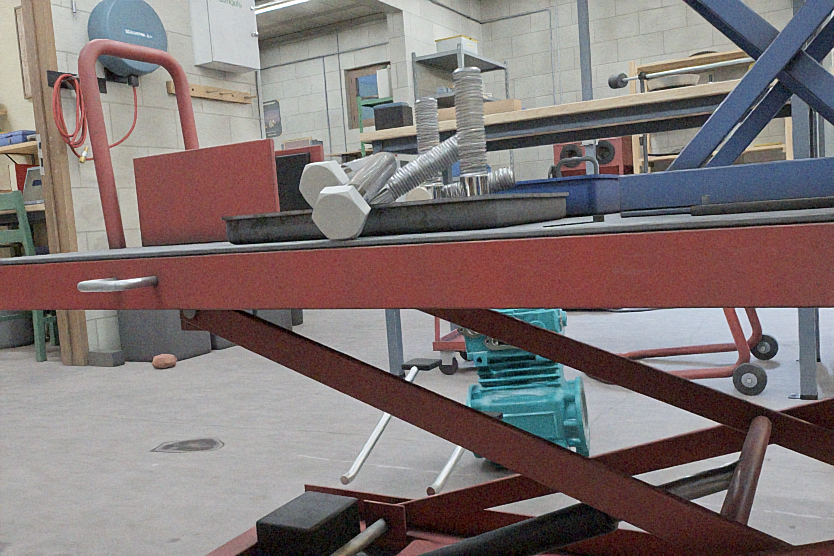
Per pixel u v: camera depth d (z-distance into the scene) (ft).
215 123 13.470
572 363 3.434
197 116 13.092
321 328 13.133
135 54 3.762
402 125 8.124
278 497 5.125
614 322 11.446
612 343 9.772
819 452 2.974
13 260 2.843
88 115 3.510
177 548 4.417
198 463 6.006
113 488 5.558
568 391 5.155
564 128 7.342
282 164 3.667
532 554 2.957
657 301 1.690
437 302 1.967
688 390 3.195
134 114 11.430
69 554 4.445
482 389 5.321
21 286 2.835
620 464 3.498
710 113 8.144
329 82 26.902
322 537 3.835
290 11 24.615
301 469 5.673
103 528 4.805
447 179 9.776
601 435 5.961
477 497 3.890
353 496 4.419
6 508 5.302
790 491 4.588
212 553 3.857
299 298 2.190
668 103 6.846
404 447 6.026
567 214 3.005
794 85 2.605
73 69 10.971
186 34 12.914
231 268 2.307
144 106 12.088
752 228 1.579
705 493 2.613
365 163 2.525
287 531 3.806
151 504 5.170
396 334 8.527
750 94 2.138
